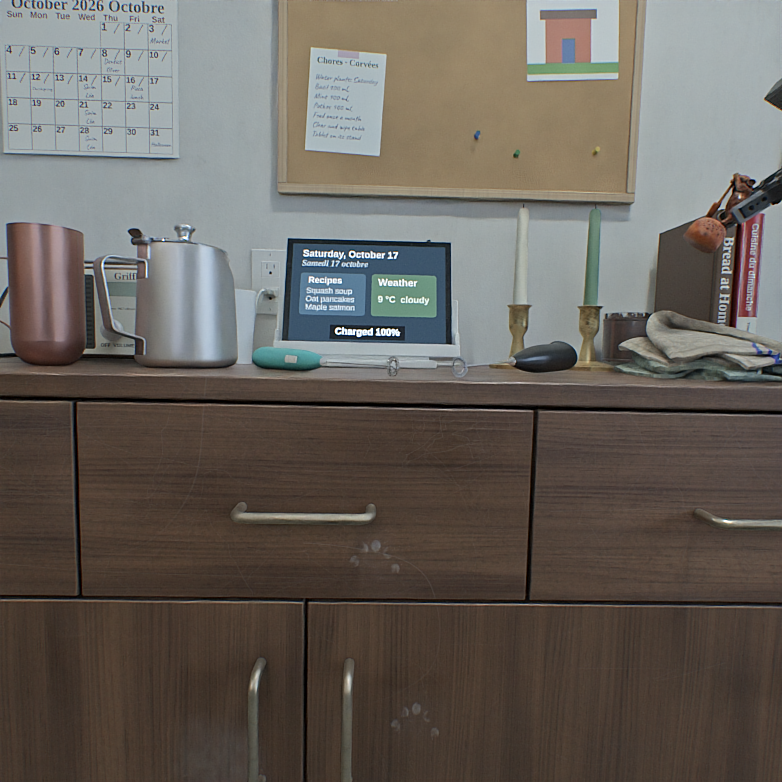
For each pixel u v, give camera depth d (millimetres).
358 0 872
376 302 757
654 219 928
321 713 528
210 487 505
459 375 562
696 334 654
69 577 509
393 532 513
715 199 928
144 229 908
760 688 537
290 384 498
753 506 520
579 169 905
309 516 474
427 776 536
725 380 586
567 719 535
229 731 527
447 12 877
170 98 885
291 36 875
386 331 749
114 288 722
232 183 905
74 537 506
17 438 496
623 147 904
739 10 901
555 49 886
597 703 534
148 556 509
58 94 880
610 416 509
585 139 901
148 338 593
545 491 513
